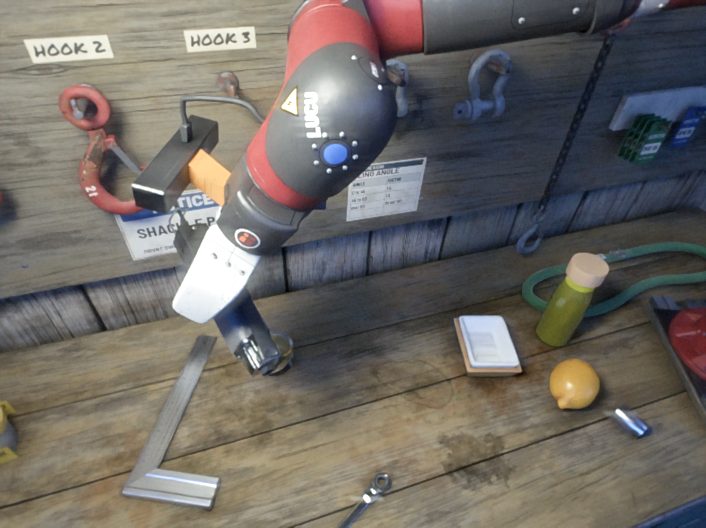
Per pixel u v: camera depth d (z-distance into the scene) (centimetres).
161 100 60.9
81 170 59.2
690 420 76.3
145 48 56.3
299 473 67.8
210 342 85.1
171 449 69.9
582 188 101.9
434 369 82.3
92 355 82.4
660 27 79.1
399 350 85.3
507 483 67.6
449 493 66.3
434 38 41.5
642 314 94.0
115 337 85.5
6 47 51.8
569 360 77.4
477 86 69.8
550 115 84.5
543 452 71.4
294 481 66.9
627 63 82.1
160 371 80.3
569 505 65.6
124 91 58.8
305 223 83.1
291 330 88.1
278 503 64.6
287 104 33.4
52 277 73.7
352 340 86.7
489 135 83.1
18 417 73.1
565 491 67.0
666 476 69.1
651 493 67.2
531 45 73.3
